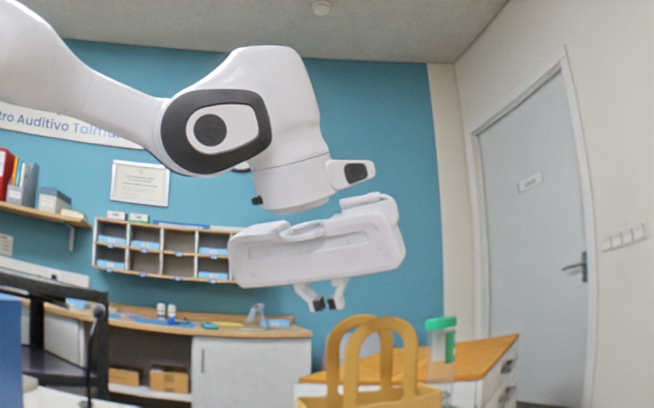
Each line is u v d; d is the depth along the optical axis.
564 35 2.114
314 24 2.922
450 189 2.864
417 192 2.839
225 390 1.684
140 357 2.076
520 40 2.532
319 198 0.490
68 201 2.485
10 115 2.745
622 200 1.469
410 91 3.221
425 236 2.680
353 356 0.477
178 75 3.092
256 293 2.409
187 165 0.468
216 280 2.231
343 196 2.789
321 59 3.277
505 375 1.143
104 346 1.377
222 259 2.483
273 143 0.501
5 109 2.759
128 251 2.269
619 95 1.639
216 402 1.639
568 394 1.293
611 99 1.690
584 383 1.195
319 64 3.255
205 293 2.374
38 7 2.806
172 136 0.470
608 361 1.139
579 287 1.594
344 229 0.485
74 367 1.368
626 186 1.469
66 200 2.454
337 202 2.765
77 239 2.430
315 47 3.155
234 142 0.473
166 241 2.506
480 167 2.821
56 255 2.348
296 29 2.971
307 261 0.494
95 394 1.747
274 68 0.523
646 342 0.984
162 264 2.282
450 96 3.231
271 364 1.789
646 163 1.381
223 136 0.473
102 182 2.649
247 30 2.986
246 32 3.006
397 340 2.288
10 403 0.454
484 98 2.875
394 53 3.227
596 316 1.349
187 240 2.527
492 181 2.668
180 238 2.528
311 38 3.060
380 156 2.952
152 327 1.811
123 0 2.732
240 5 2.761
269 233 0.507
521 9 2.549
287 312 2.359
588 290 1.474
